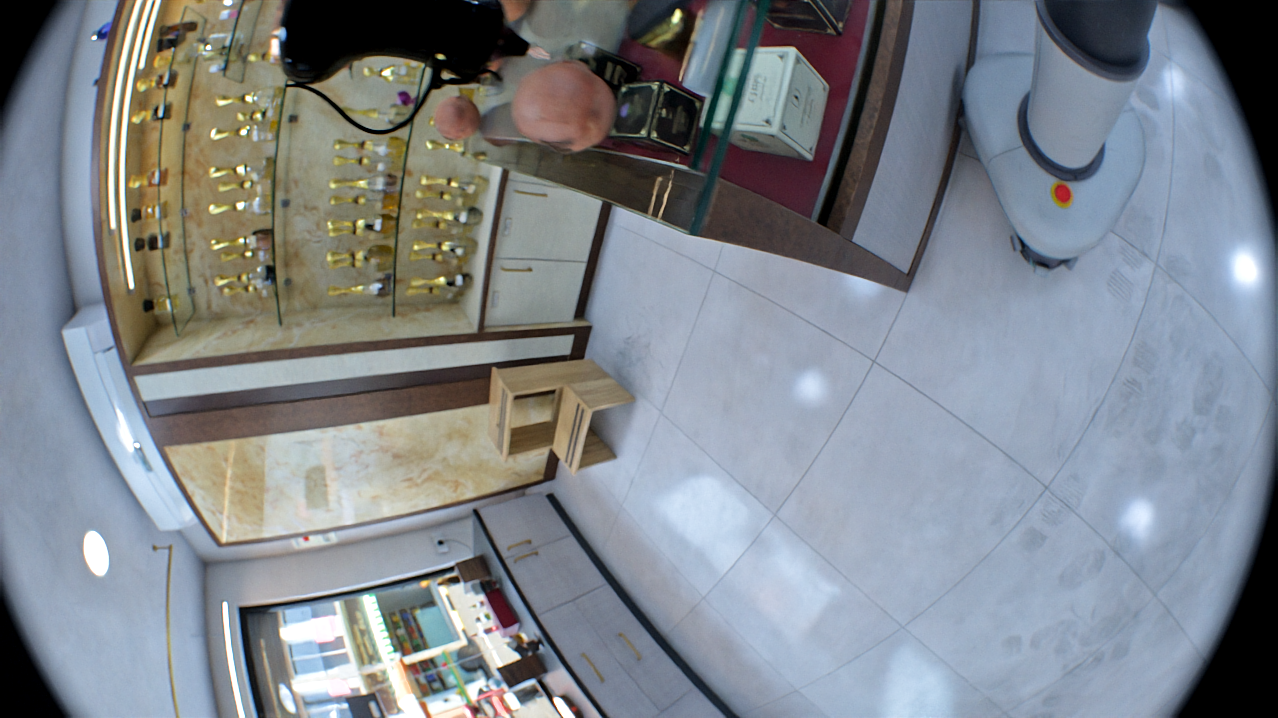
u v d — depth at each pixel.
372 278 1.346
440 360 1.406
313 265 1.153
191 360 0.723
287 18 0.127
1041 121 0.246
